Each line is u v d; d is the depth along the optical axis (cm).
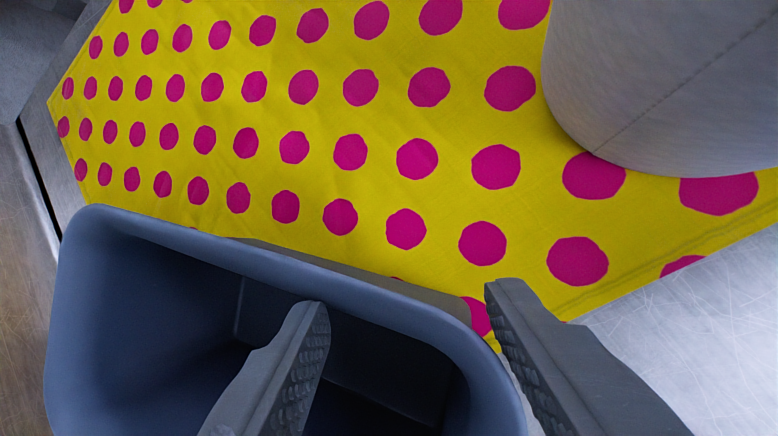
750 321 17.2
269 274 14.1
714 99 9.5
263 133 30.7
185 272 25.6
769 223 16.9
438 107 24.0
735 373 17.4
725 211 17.6
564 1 12.8
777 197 16.8
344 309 13.3
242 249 14.1
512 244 21.8
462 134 23.3
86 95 43.0
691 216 18.2
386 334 24.9
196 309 27.0
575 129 18.8
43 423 34.4
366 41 26.5
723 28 7.3
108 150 40.7
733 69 8.1
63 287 20.1
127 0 39.8
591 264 20.0
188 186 34.7
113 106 40.5
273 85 30.3
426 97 24.4
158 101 37.0
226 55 32.8
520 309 9.6
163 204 36.3
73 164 44.0
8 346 36.0
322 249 27.8
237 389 8.9
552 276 20.8
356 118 26.7
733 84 8.5
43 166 47.5
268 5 30.7
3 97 58.1
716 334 17.7
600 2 10.0
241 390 8.8
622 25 9.7
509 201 21.9
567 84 15.9
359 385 25.7
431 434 22.7
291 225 29.2
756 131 10.1
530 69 21.5
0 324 36.6
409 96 24.9
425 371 23.7
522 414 9.5
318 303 13.3
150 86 37.6
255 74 31.2
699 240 18.0
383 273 25.5
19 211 45.2
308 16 28.8
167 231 16.2
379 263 25.7
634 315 19.2
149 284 23.4
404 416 24.1
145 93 37.9
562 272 20.6
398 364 24.5
